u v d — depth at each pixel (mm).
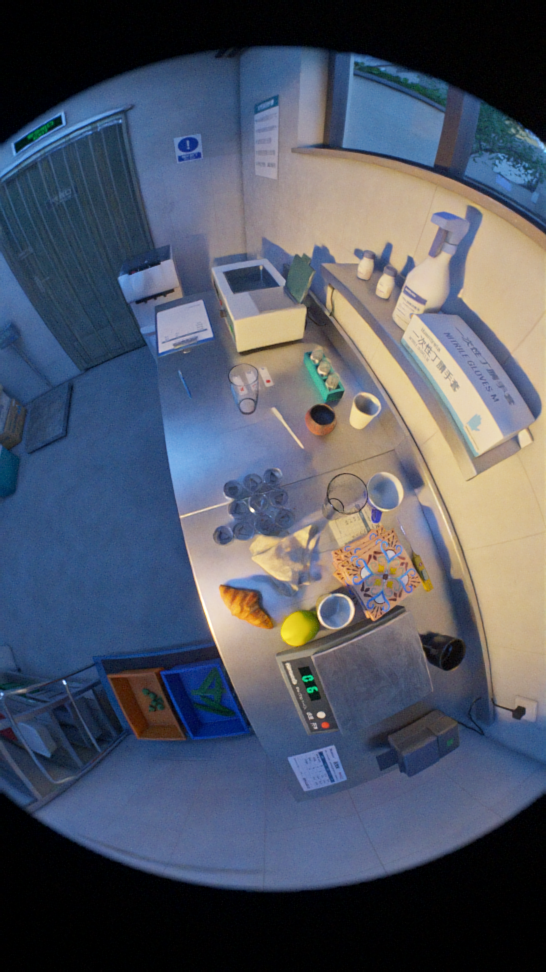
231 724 850
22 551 1327
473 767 209
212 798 387
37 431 1618
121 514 1477
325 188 472
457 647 456
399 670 414
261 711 456
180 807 303
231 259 1547
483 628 452
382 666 421
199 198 1002
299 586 582
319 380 752
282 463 696
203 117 400
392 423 687
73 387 1874
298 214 687
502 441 280
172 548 1414
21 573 1262
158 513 1488
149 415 1742
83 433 1693
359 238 498
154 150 545
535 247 130
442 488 576
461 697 427
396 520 640
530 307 203
